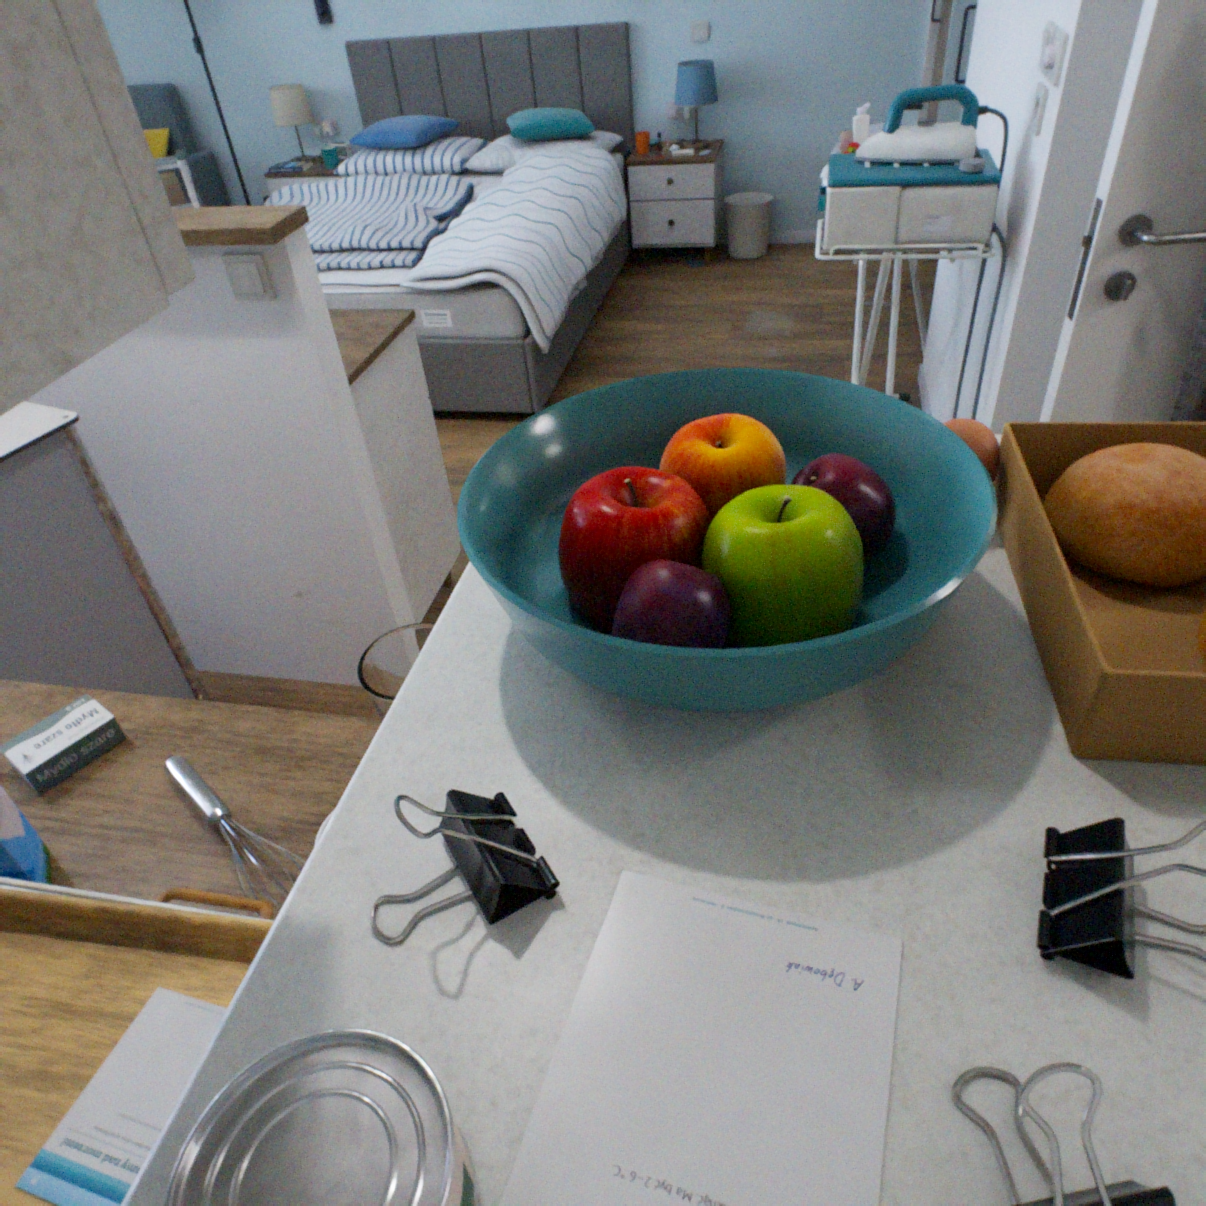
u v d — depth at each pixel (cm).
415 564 225.7
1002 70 219.5
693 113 445.1
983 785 36.6
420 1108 25.0
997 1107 27.2
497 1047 29.8
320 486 189.8
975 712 39.7
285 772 86.9
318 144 494.0
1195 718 34.8
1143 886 32.5
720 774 38.1
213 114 495.7
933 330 313.0
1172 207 150.5
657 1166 26.5
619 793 37.8
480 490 44.7
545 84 446.6
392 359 205.6
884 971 30.7
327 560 203.1
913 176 183.1
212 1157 24.5
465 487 43.6
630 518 40.5
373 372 197.1
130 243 27.9
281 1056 26.4
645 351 379.1
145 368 179.9
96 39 26.3
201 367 176.9
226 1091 25.5
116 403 187.2
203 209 162.9
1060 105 163.0
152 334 174.4
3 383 23.9
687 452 45.9
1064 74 160.6
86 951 53.3
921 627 36.2
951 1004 29.7
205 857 79.7
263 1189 23.8
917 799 36.3
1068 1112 26.9
